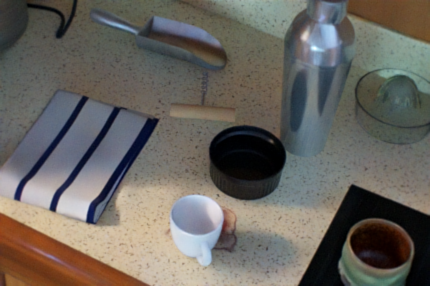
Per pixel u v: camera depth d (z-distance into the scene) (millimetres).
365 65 1377
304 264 1111
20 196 1144
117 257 1099
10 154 1208
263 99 1320
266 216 1162
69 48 1371
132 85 1322
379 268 1082
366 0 1321
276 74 1362
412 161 1251
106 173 1185
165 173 1203
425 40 1313
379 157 1252
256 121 1286
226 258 1110
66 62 1348
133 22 1427
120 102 1295
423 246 1132
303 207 1177
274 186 1176
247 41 1413
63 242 1110
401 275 1028
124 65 1352
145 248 1112
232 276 1091
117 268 1088
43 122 1247
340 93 1174
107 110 1269
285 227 1151
